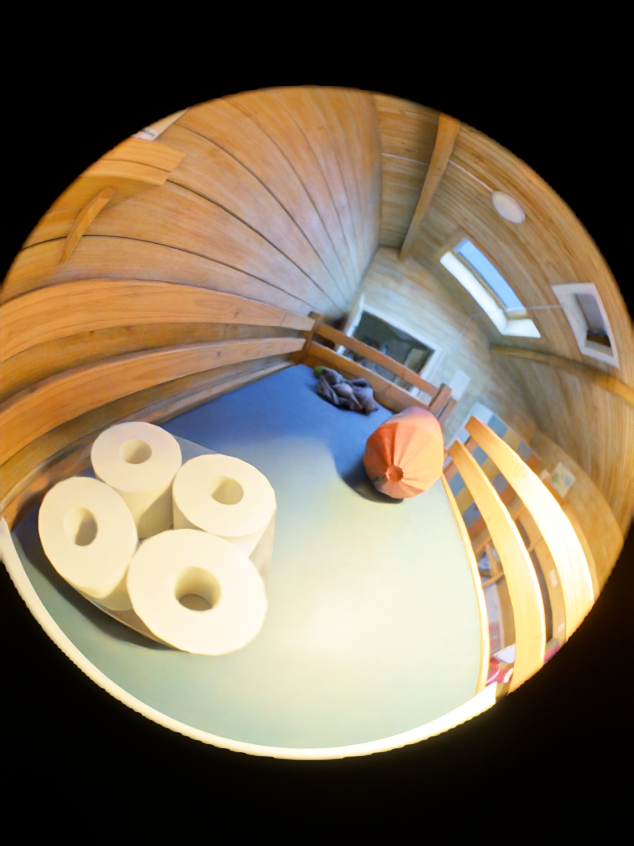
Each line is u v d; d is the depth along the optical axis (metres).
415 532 0.429
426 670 0.134
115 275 0.190
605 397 0.366
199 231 0.279
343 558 0.311
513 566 0.269
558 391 1.097
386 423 0.483
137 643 0.081
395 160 0.496
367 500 0.465
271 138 0.158
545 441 1.827
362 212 0.908
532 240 0.365
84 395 0.204
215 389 0.626
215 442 0.416
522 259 0.583
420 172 0.533
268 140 0.161
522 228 0.360
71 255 0.084
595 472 0.657
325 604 0.231
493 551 1.424
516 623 0.137
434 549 0.397
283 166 0.275
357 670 0.144
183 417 0.434
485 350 2.039
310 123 0.135
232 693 0.079
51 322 0.098
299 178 0.357
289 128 0.138
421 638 0.198
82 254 0.103
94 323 0.172
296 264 0.719
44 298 0.067
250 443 0.462
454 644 0.178
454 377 2.266
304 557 0.289
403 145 0.319
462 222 0.782
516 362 1.681
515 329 1.334
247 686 0.095
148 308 0.253
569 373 0.741
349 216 0.811
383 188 0.861
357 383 1.095
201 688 0.069
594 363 0.408
